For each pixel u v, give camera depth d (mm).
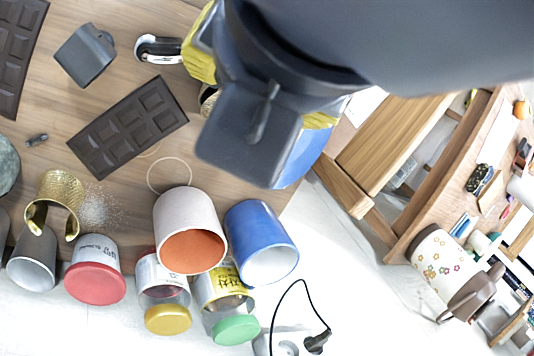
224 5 58
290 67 53
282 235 356
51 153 279
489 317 891
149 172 338
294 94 83
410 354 538
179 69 291
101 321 322
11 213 289
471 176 772
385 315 645
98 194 327
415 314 704
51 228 323
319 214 1005
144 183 343
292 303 553
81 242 331
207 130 72
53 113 260
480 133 682
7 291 261
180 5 258
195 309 431
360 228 1075
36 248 274
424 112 371
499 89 638
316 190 1199
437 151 1862
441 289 688
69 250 349
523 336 654
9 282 274
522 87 1980
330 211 1077
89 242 331
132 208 354
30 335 238
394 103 423
